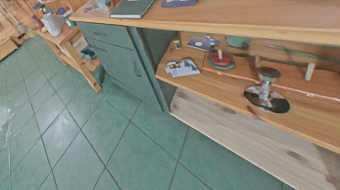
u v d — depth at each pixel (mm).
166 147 748
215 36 675
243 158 601
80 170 850
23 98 1781
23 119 1462
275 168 494
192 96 802
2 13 3778
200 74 563
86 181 793
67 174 866
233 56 543
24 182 948
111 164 801
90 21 738
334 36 191
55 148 1039
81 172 839
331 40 195
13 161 1118
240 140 585
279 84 415
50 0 1411
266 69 373
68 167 895
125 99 1091
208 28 309
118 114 1020
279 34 230
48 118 1309
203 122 687
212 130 649
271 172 492
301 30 210
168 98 805
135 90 918
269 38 244
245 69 488
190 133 748
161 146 762
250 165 578
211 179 596
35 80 2009
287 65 442
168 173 669
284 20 229
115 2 725
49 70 2052
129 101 1062
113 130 947
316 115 348
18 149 1188
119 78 1004
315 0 232
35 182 916
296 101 382
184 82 568
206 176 609
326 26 195
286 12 239
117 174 754
